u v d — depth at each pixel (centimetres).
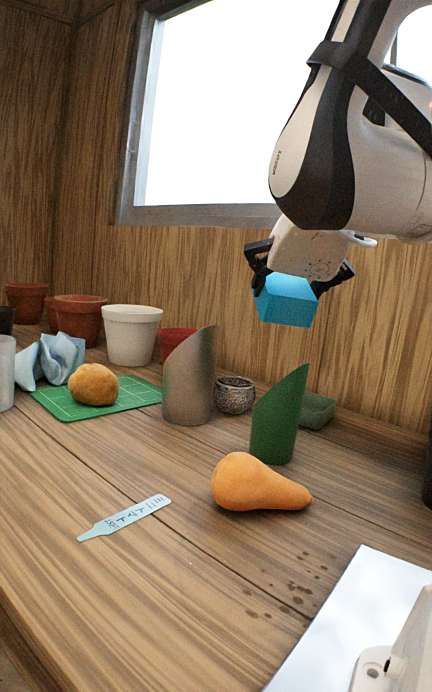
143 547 37.1
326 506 47.2
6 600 29.1
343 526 43.4
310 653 25.1
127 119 121.6
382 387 77.3
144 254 119.2
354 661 24.4
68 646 25.0
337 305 81.5
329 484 52.4
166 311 115.7
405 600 30.3
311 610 31.1
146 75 116.6
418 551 39.3
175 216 112.2
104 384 67.6
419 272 69.8
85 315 103.3
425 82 31.1
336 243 49.7
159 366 99.3
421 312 70.5
